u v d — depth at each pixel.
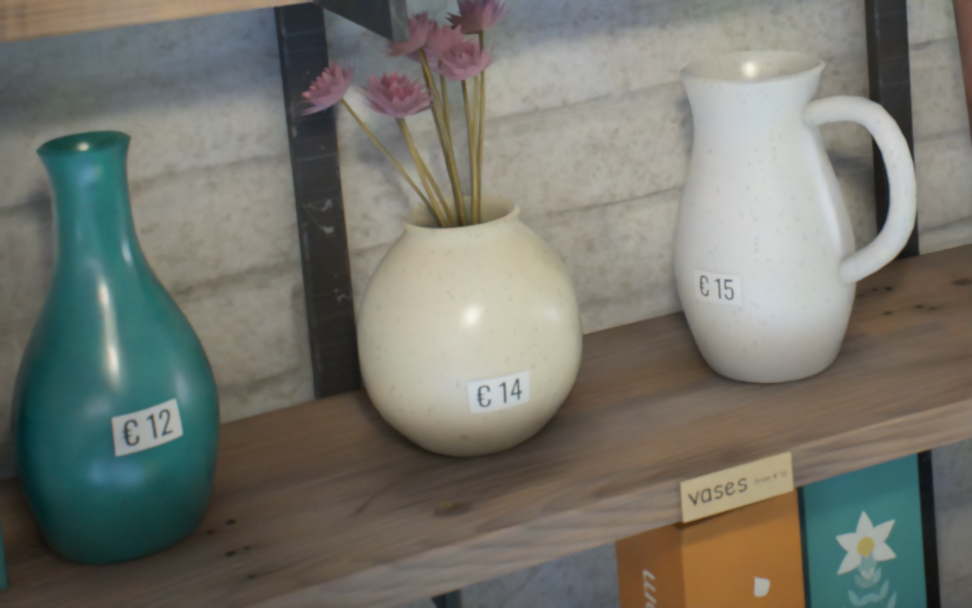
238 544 0.822
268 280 0.991
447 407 0.854
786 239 0.927
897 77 1.129
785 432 0.894
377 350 0.867
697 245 0.944
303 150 0.966
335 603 0.781
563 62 1.049
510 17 1.033
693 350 1.012
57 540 0.810
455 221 0.923
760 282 0.927
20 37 0.695
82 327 0.797
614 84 1.067
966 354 0.979
